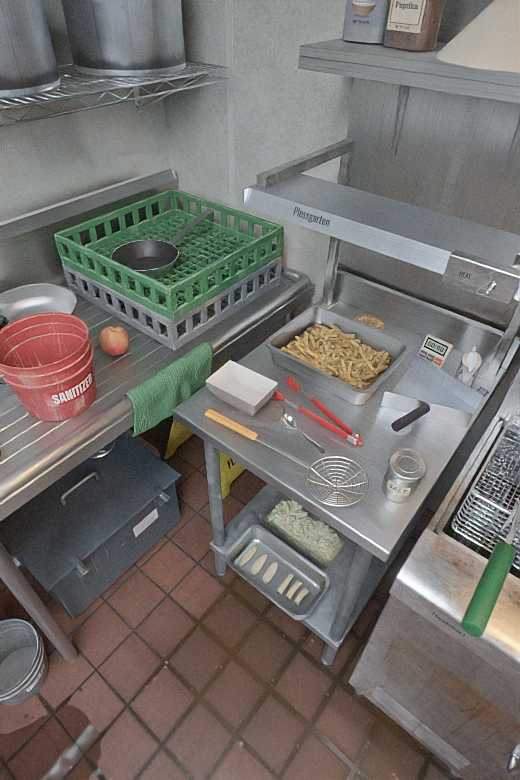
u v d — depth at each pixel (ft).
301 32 3.935
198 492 6.694
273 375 4.125
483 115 3.426
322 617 4.766
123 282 4.271
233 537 5.401
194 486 6.768
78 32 3.706
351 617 4.772
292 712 4.767
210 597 5.604
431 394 3.971
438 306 4.458
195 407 3.815
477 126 3.486
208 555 5.995
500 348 3.991
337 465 3.351
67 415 3.634
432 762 4.492
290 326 4.330
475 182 3.693
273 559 5.210
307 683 4.961
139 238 5.201
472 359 4.066
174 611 5.476
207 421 3.703
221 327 4.625
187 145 5.402
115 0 3.495
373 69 2.888
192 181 5.653
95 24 3.604
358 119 4.013
